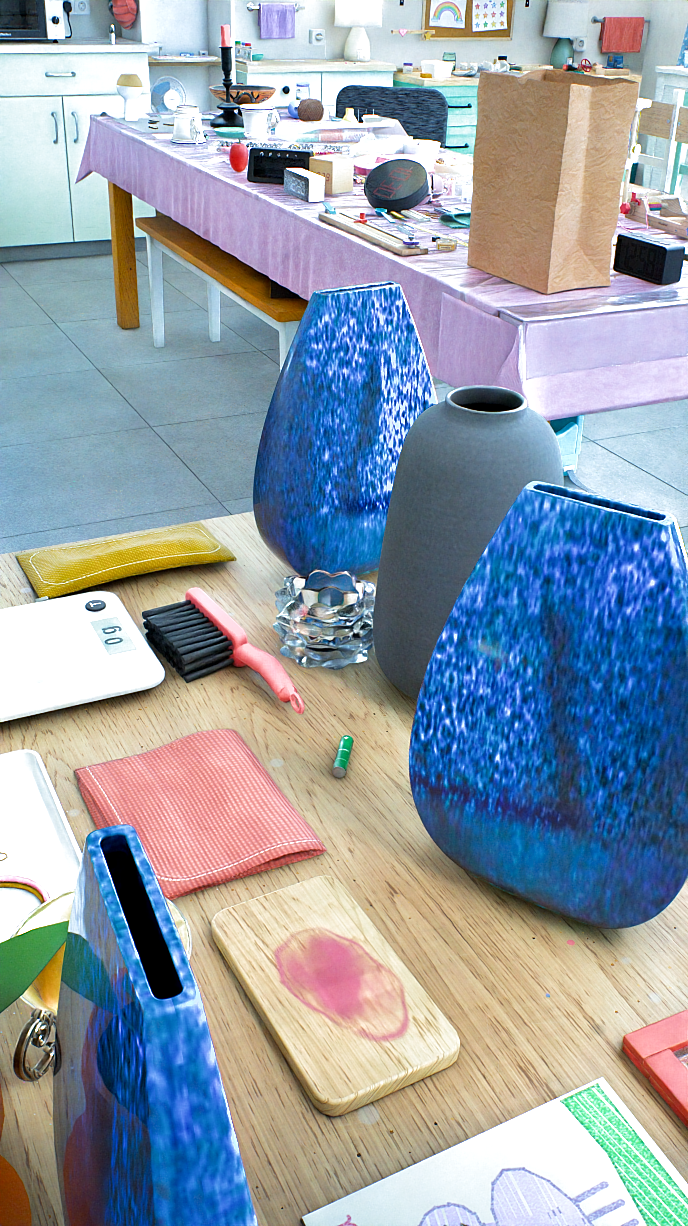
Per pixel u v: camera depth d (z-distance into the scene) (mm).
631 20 6569
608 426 3740
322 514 1087
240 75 5605
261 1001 679
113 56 5148
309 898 753
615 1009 696
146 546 1143
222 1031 674
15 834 812
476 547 866
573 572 658
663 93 6154
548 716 695
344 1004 678
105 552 1134
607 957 732
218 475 3309
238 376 4069
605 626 658
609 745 679
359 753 910
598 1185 584
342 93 4519
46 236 5365
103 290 5011
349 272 2589
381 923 752
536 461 858
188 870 781
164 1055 332
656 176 6318
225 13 5438
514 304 2110
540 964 726
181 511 3094
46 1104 629
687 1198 577
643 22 6604
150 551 1139
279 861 794
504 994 704
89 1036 409
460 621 708
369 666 1021
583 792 698
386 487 1117
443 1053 651
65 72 5093
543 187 2107
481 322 2152
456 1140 617
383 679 1003
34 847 801
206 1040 337
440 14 6146
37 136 5160
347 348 1043
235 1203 343
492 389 905
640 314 2131
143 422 3656
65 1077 469
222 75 5611
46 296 4902
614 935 749
